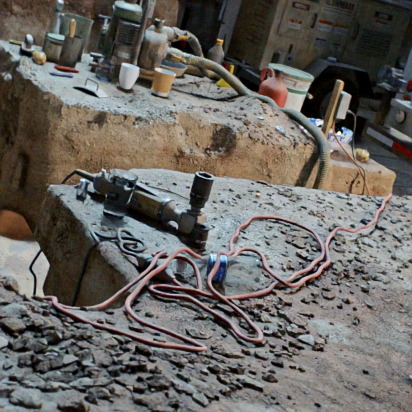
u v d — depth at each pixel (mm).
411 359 2152
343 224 3033
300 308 2302
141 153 3900
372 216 3199
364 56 9213
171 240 2477
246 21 8938
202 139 4064
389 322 2356
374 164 4642
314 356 2039
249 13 8902
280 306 2257
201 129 4062
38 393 1249
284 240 2688
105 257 2281
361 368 2059
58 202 2561
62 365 1483
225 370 1669
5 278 1751
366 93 9281
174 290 2156
